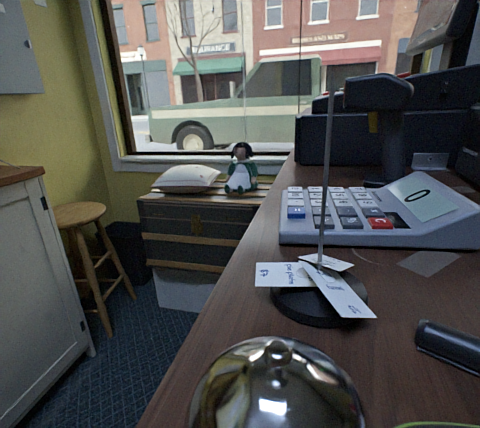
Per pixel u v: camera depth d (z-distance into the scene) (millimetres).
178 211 1348
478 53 1231
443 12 578
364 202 358
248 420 105
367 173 574
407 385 164
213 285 1556
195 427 115
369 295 237
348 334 200
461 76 547
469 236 280
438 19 597
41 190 1086
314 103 628
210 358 187
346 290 215
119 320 1631
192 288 1602
